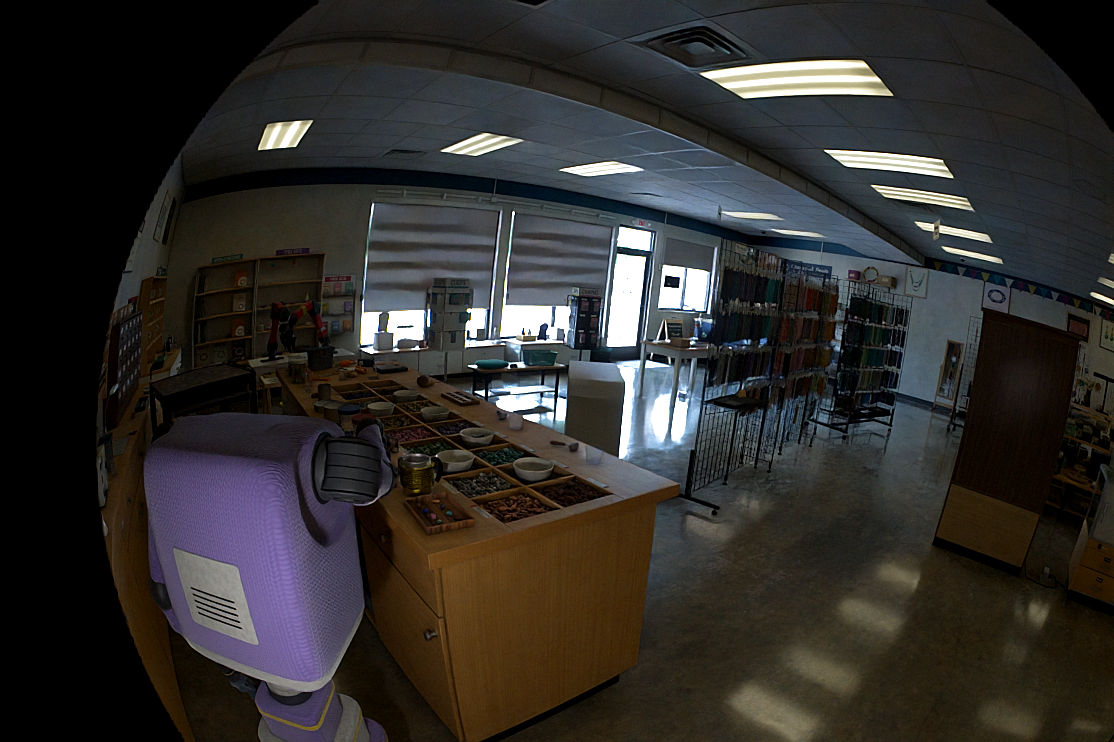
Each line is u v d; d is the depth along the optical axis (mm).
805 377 5454
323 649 715
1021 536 3080
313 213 5359
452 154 5448
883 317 6662
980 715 1801
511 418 2366
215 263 4254
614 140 4164
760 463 5098
